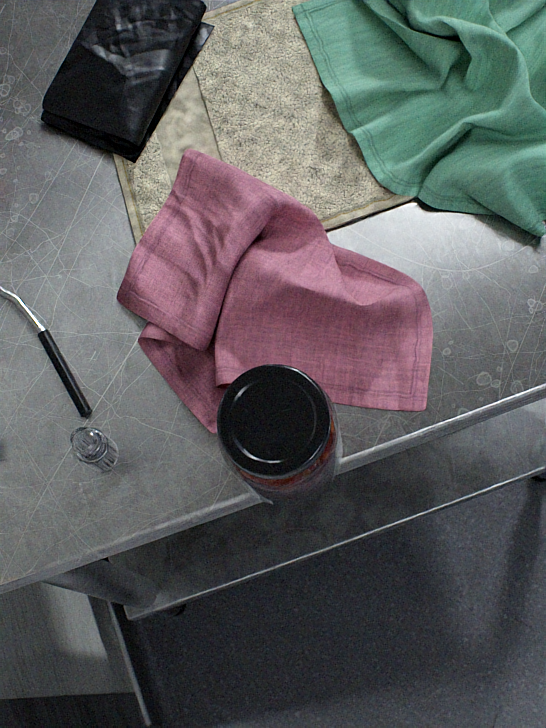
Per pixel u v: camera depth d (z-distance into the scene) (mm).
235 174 867
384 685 1670
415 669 1672
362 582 1706
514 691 1654
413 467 1498
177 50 900
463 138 870
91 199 901
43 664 1210
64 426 861
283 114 899
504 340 852
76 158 909
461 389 846
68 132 912
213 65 914
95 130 903
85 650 1410
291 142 894
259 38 917
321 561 1717
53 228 897
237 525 1498
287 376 747
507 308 857
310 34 912
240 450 739
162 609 1493
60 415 864
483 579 1694
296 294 837
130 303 871
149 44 899
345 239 878
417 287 859
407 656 1677
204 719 1677
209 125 903
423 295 859
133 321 876
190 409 851
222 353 845
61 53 932
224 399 747
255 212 843
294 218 867
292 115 899
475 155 852
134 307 869
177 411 858
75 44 912
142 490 846
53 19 940
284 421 742
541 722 1641
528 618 1676
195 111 906
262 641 1697
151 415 858
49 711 1160
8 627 1138
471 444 1499
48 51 933
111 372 868
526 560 1695
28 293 887
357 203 879
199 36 918
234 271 847
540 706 1646
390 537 1718
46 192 905
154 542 1501
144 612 1481
